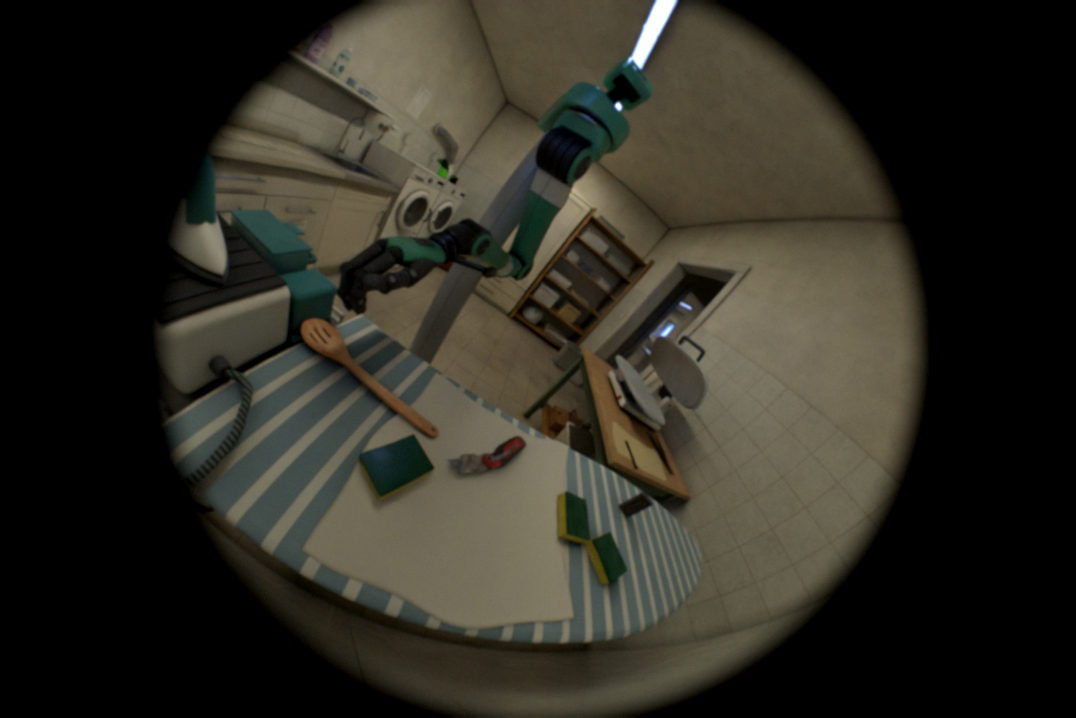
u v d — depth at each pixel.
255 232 0.192
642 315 2.562
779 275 1.033
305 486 0.151
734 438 0.849
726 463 0.811
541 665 0.294
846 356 0.532
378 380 0.318
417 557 0.174
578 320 3.773
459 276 0.743
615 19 0.615
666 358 1.262
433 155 2.138
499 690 0.128
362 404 0.270
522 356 2.676
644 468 0.798
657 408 1.103
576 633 0.175
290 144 0.703
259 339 0.190
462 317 2.453
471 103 1.911
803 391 0.660
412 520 0.204
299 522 0.123
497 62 1.532
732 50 0.443
